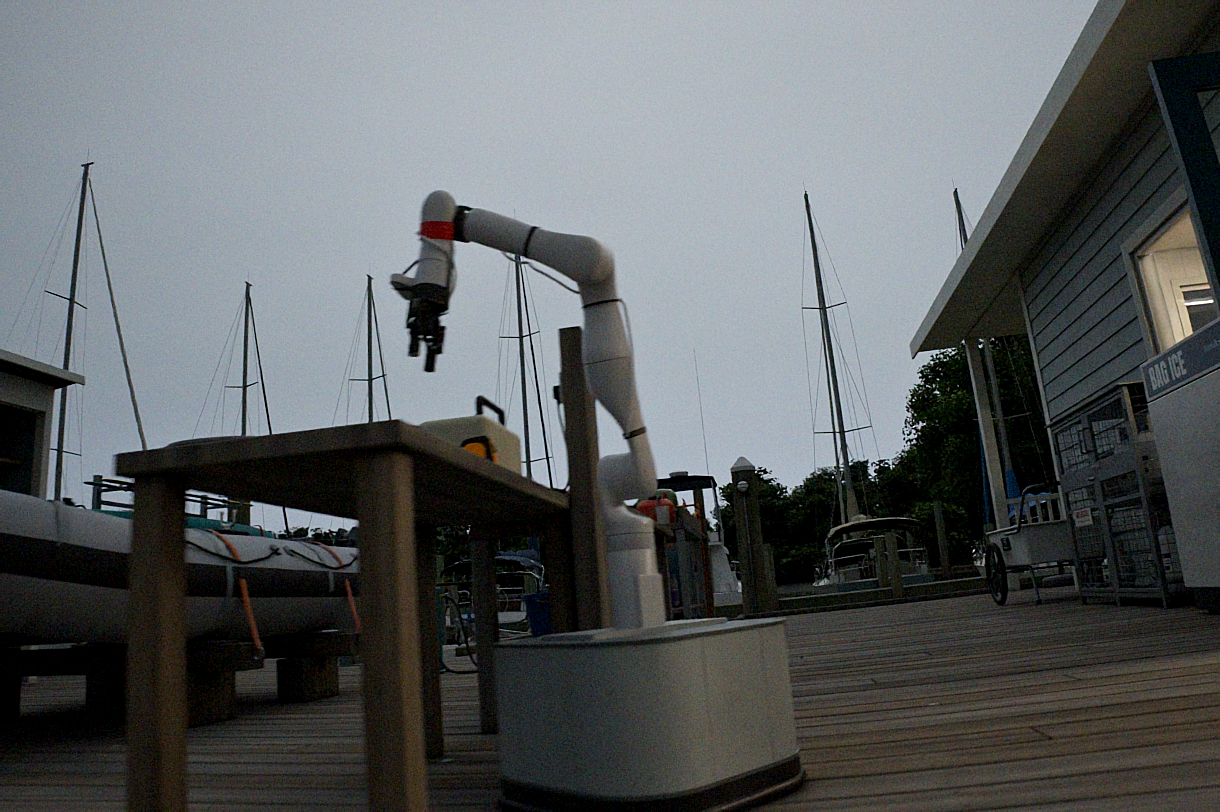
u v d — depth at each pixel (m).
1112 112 4.746
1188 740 1.361
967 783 1.293
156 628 1.109
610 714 1.250
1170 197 4.488
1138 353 5.173
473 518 2.042
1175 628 3.076
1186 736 1.388
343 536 6.296
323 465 1.198
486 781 1.680
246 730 2.630
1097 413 5.084
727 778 1.278
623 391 1.552
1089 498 4.900
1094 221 5.578
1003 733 1.636
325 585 3.523
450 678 4.367
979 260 7.055
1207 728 1.423
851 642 4.489
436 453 1.205
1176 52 4.163
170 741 1.091
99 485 6.812
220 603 2.815
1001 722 1.752
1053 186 5.706
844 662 3.466
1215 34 3.847
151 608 1.118
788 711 1.427
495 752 2.021
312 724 2.722
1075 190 5.789
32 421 5.731
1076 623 3.886
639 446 1.556
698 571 6.417
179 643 1.144
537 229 1.555
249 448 1.125
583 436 2.053
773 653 1.427
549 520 2.070
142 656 1.104
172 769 1.085
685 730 1.250
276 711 3.165
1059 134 4.982
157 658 1.099
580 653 1.298
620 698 1.250
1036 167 5.407
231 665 2.796
